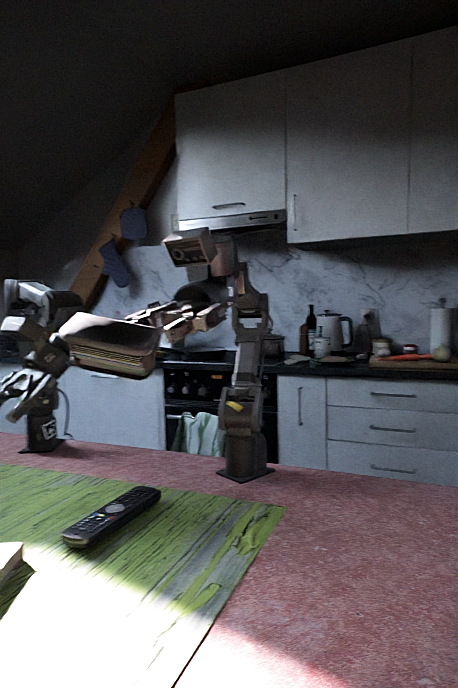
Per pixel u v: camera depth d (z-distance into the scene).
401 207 2.023
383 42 2.301
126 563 0.630
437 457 1.818
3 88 2.141
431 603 0.540
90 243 3.131
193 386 2.223
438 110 1.939
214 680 0.437
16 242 3.284
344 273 2.470
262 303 1.056
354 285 2.454
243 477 0.919
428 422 1.819
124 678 0.440
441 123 1.939
